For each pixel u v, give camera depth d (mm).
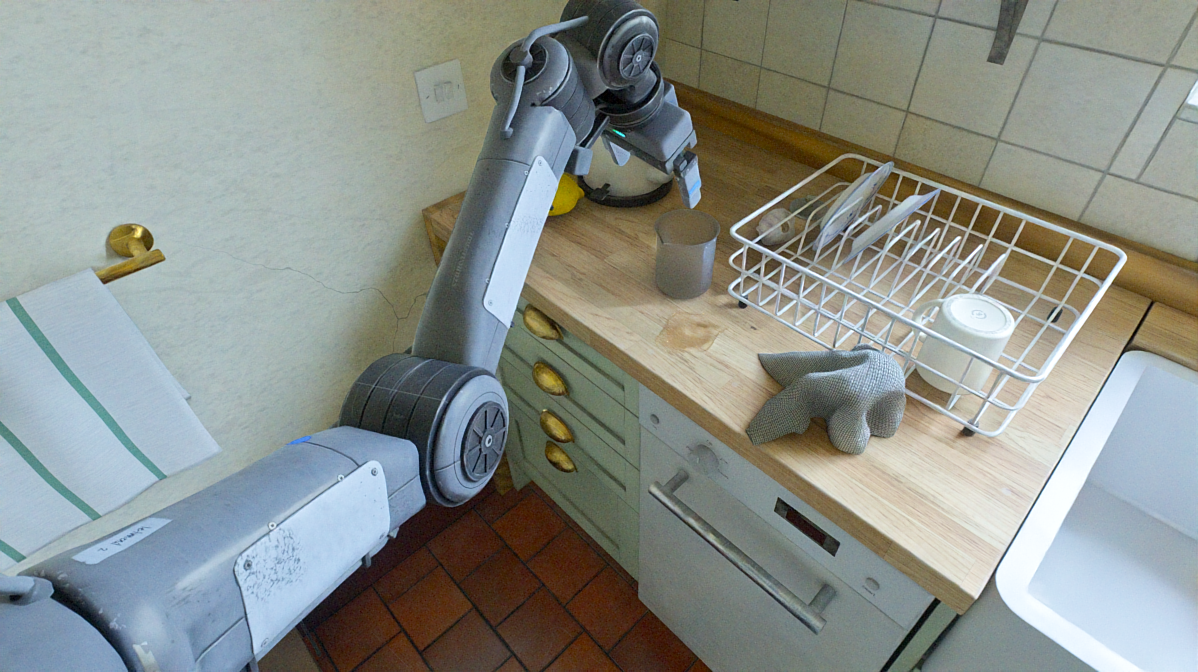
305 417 1160
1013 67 915
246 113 849
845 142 1156
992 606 618
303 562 296
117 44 721
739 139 1307
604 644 1427
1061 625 580
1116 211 911
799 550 821
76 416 794
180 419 898
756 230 1053
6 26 652
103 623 220
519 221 457
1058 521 659
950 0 932
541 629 1454
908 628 728
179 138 808
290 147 911
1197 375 808
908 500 669
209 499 282
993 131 977
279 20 824
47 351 740
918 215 1079
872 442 726
